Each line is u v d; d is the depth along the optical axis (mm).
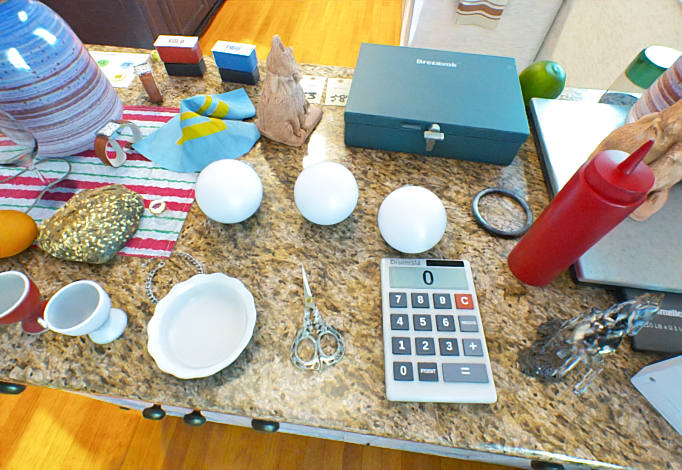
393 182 511
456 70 558
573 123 531
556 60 1513
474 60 575
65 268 426
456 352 359
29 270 424
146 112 586
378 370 366
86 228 412
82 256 412
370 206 486
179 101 607
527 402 351
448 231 465
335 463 1051
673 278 388
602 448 330
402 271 412
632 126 411
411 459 1060
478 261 440
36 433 1082
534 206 491
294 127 533
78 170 512
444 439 334
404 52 585
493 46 1697
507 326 394
